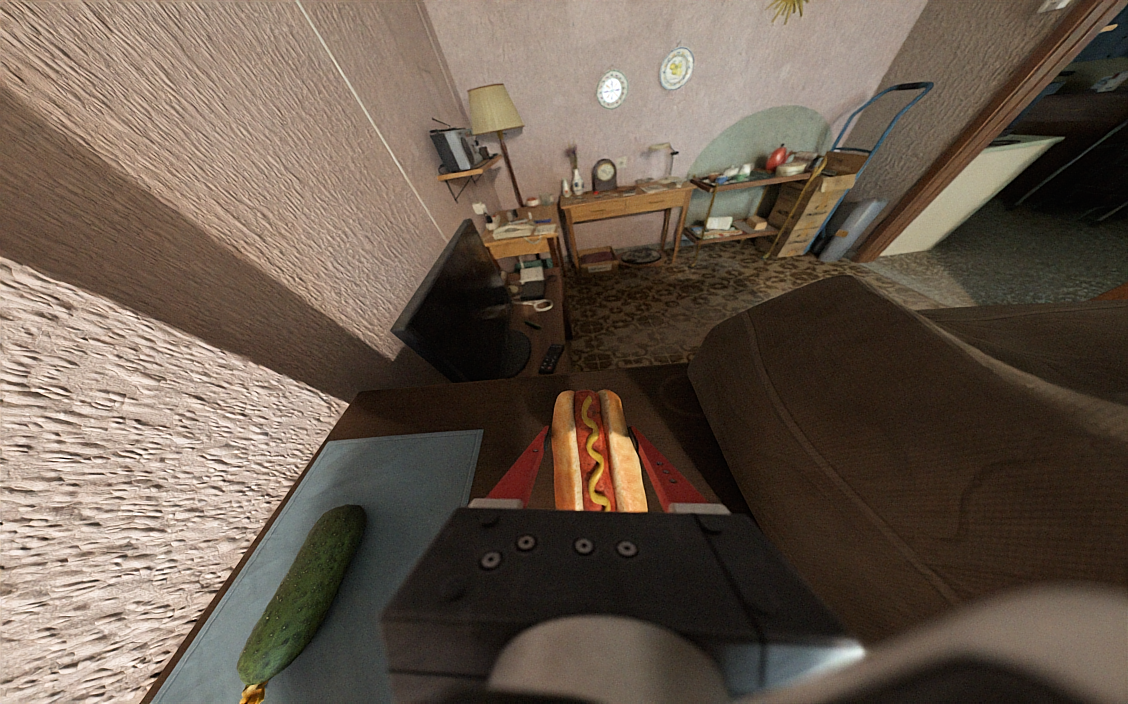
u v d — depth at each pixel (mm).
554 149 1900
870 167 1776
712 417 285
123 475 230
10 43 274
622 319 1851
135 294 325
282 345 470
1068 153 2005
